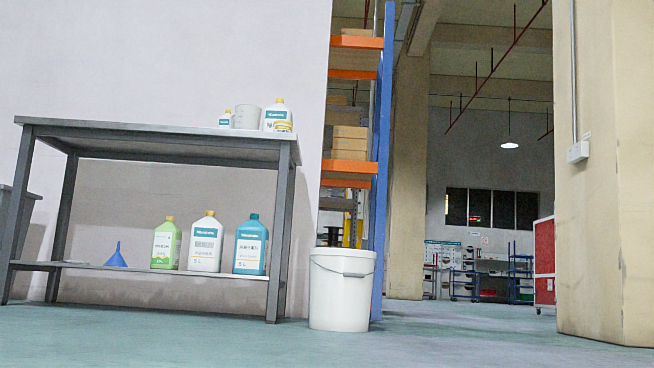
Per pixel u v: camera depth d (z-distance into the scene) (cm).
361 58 375.7
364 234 651.5
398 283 1171.0
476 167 1850.6
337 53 370.2
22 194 246.8
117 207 301.8
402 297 1165.4
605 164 264.0
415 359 143.9
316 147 308.1
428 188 1837.1
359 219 703.3
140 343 139.2
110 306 281.2
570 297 292.9
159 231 263.5
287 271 282.6
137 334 159.5
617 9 267.5
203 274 238.9
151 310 271.1
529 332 296.7
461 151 1861.3
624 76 260.9
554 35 338.5
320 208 538.1
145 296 292.5
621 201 249.4
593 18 286.6
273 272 238.6
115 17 323.5
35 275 294.7
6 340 128.3
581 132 292.3
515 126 1877.9
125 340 143.4
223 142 250.7
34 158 307.2
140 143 272.5
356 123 543.0
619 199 249.8
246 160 294.3
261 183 304.2
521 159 1855.6
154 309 280.6
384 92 339.0
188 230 299.2
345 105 509.0
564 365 152.7
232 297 292.3
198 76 316.3
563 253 305.2
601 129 270.2
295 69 317.0
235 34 321.3
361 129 340.6
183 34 321.3
